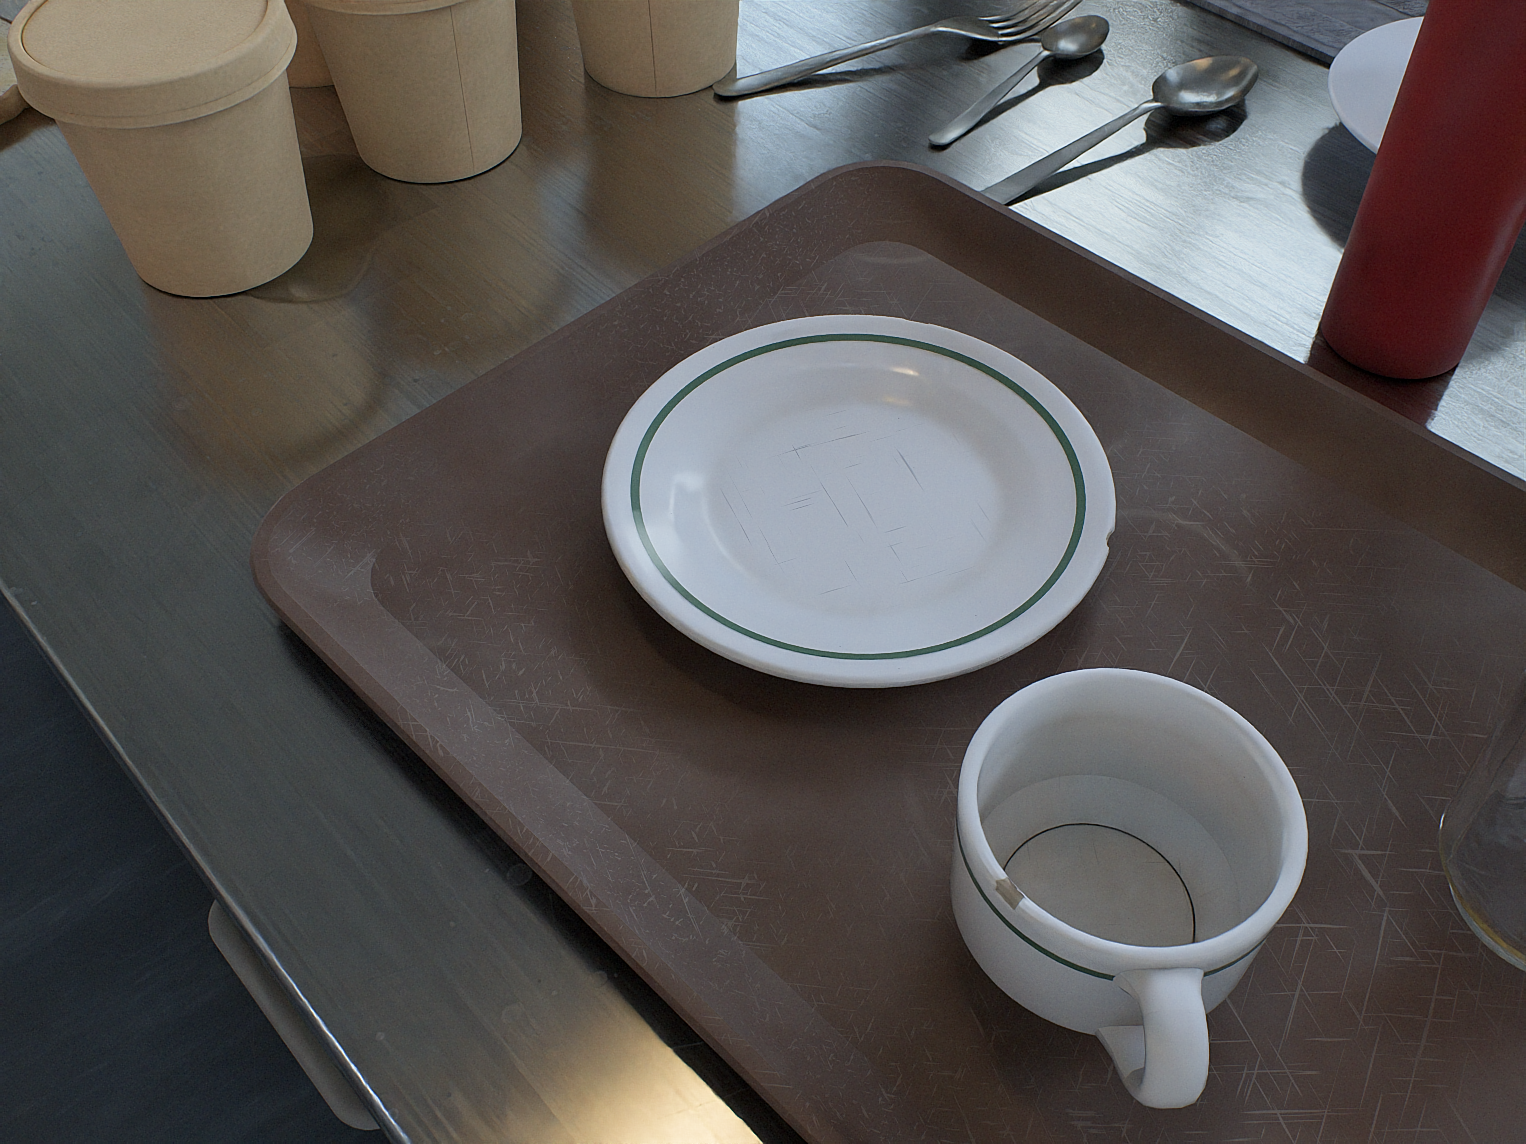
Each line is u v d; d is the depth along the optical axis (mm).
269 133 554
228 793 434
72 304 587
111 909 1405
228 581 489
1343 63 649
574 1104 372
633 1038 384
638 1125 369
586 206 629
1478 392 547
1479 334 569
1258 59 704
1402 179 500
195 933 1388
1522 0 440
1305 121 668
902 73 698
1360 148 654
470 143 630
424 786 436
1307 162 647
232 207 560
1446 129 478
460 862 419
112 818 1472
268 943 403
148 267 582
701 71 681
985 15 734
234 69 519
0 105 669
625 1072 378
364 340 571
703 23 662
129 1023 1329
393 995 392
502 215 625
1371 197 519
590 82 695
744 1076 358
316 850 421
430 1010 389
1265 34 719
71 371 560
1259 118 670
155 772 439
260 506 512
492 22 598
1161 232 614
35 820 1471
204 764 441
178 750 445
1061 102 680
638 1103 372
